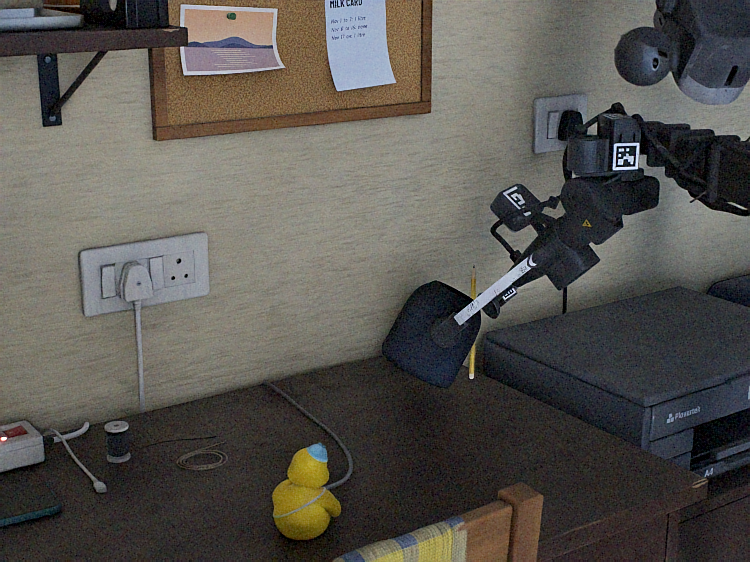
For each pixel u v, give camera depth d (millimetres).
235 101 1543
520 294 1936
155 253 1531
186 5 1470
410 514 1261
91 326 1512
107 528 1232
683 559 1576
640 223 2062
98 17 1250
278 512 1204
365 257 1737
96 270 1489
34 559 1171
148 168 1506
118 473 1358
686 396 1544
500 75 1802
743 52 925
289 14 1558
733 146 1104
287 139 1613
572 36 1867
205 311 1603
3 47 1122
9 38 1123
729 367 1606
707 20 926
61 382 1507
